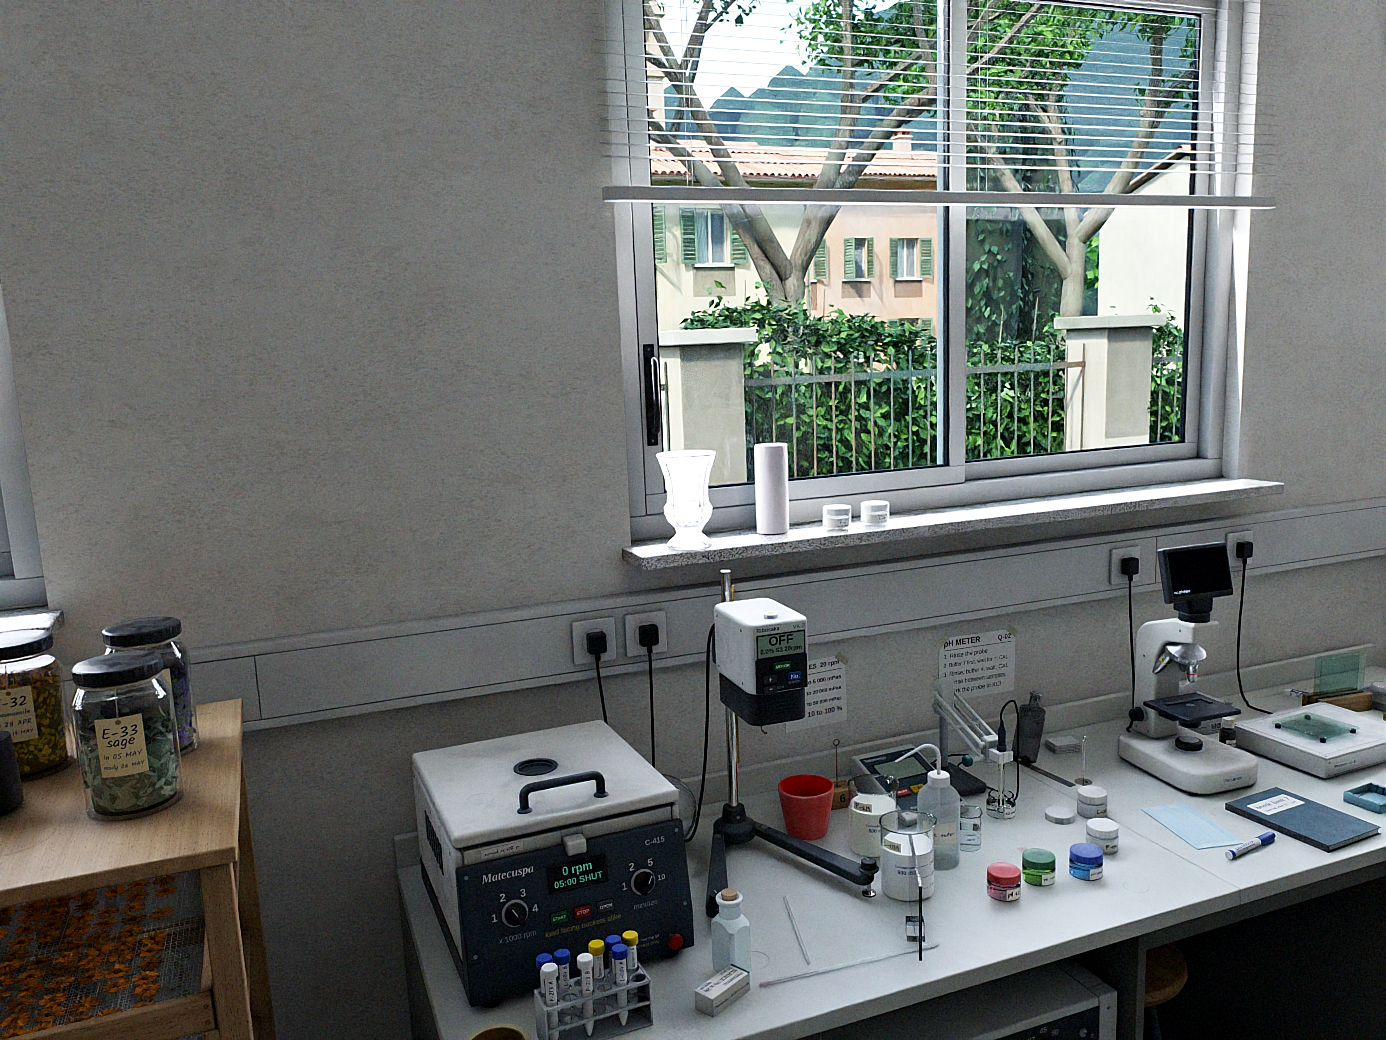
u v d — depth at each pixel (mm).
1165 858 1913
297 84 1769
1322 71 2593
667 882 1640
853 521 2284
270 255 1791
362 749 1968
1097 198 2342
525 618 2000
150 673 1298
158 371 1754
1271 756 2313
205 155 1735
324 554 1893
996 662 2482
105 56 1664
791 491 2276
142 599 1795
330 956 2001
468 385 1944
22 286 1667
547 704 2089
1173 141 2398
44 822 1294
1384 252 2759
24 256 1663
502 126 1900
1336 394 2769
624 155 2034
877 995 1550
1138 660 2336
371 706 1918
